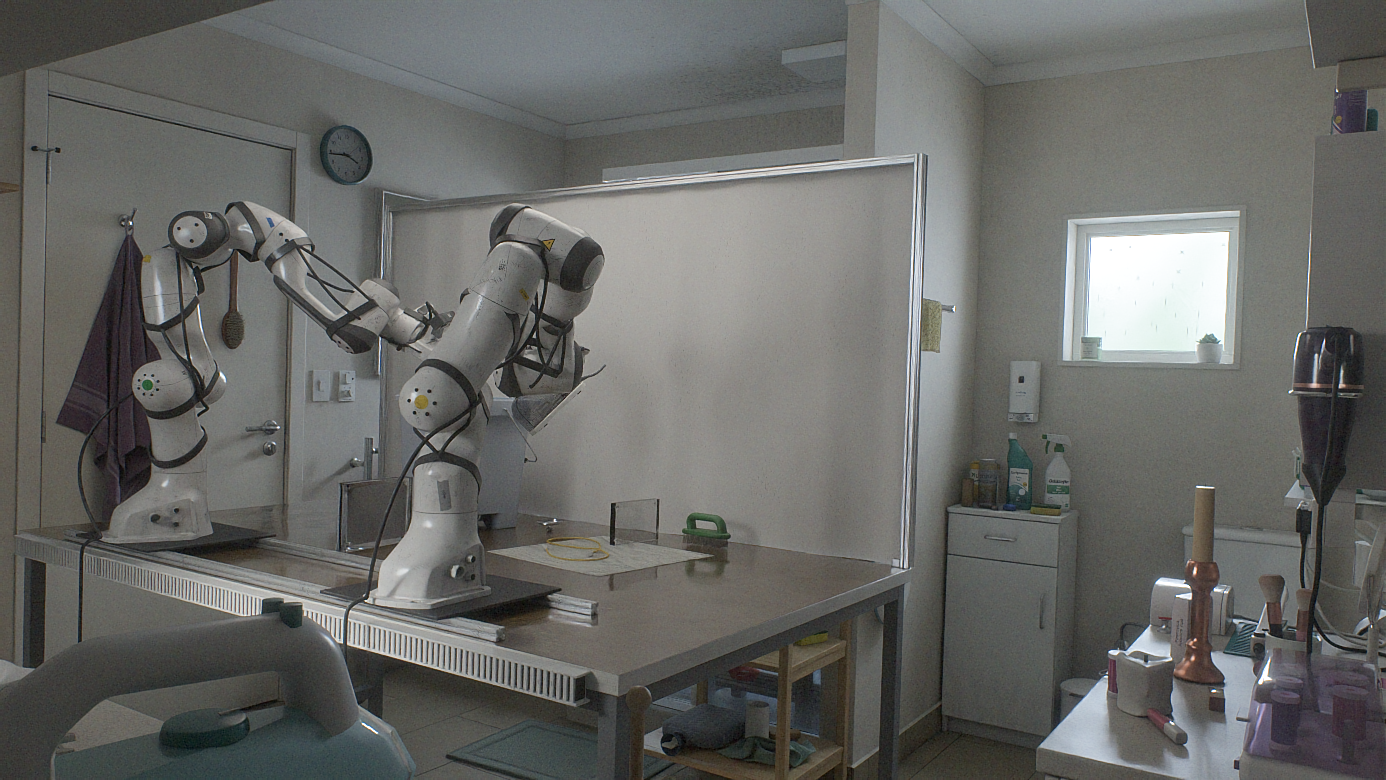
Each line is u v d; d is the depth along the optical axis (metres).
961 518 3.580
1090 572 3.613
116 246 3.183
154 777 0.470
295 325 3.709
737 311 2.558
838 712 2.986
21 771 0.432
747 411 2.543
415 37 3.631
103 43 0.266
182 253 2.196
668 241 2.678
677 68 3.900
